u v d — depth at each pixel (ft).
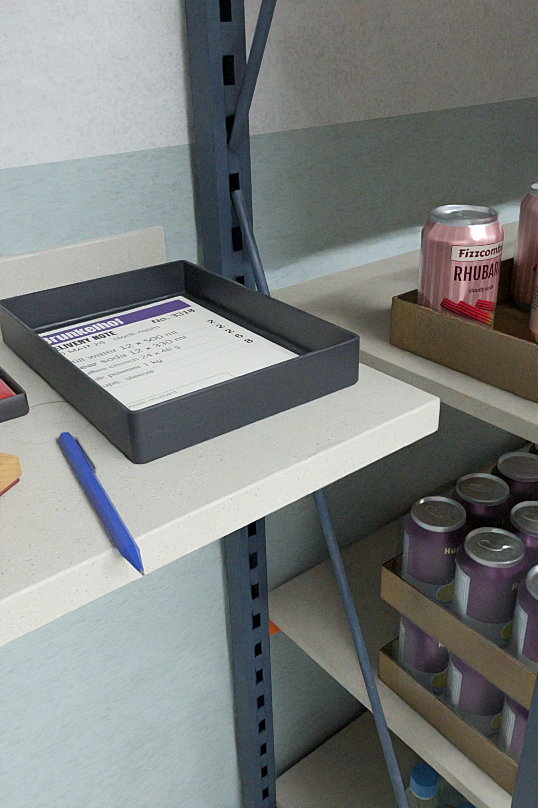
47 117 1.975
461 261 1.896
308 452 1.369
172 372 1.670
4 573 1.088
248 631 3.062
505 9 2.947
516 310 2.333
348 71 2.559
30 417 1.524
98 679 2.832
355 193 2.784
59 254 2.090
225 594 3.128
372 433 1.443
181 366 1.698
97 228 2.177
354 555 3.407
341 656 2.868
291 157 2.535
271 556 3.233
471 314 1.962
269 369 1.441
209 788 3.560
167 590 2.899
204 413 1.382
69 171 2.064
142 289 2.073
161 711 3.134
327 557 3.503
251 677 3.190
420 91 2.811
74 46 1.954
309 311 2.406
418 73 2.771
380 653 2.698
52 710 2.739
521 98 3.208
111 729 2.977
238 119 2.102
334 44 2.482
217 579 3.062
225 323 1.929
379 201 2.880
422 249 1.974
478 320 1.977
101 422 1.425
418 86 2.795
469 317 1.966
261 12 1.884
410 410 1.506
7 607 1.045
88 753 2.942
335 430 1.440
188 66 2.178
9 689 2.576
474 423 3.919
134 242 2.226
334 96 2.559
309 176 2.615
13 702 2.608
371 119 2.704
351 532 3.555
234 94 2.130
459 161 3.096
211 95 2.085
